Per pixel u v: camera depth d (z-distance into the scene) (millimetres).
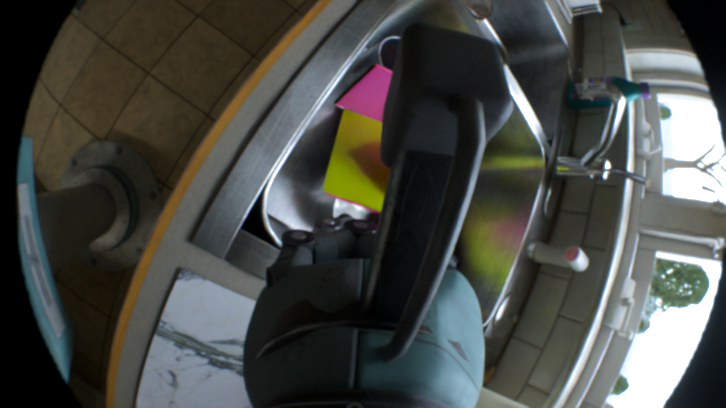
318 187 451
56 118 548
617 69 565
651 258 414
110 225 641
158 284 178
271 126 217
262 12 983
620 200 418
